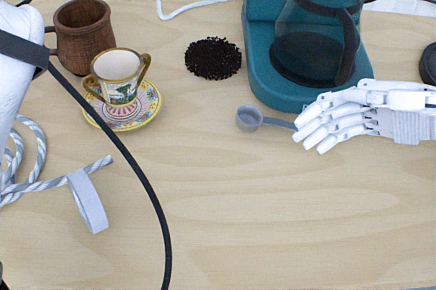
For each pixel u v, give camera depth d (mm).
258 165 638
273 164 640
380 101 430
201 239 562
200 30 820
